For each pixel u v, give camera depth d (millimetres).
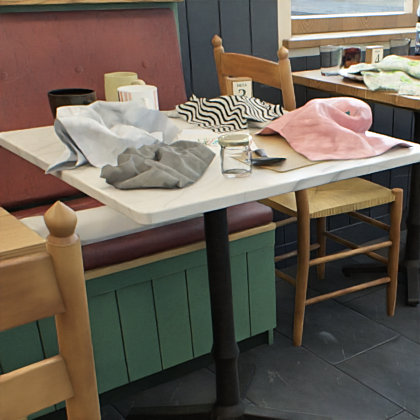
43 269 624
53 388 689
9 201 1846
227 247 1547
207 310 1932
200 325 1935
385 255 2861
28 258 610
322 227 2530
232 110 1573
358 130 1478
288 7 2324
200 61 2169
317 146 1367
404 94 1970
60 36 1827
